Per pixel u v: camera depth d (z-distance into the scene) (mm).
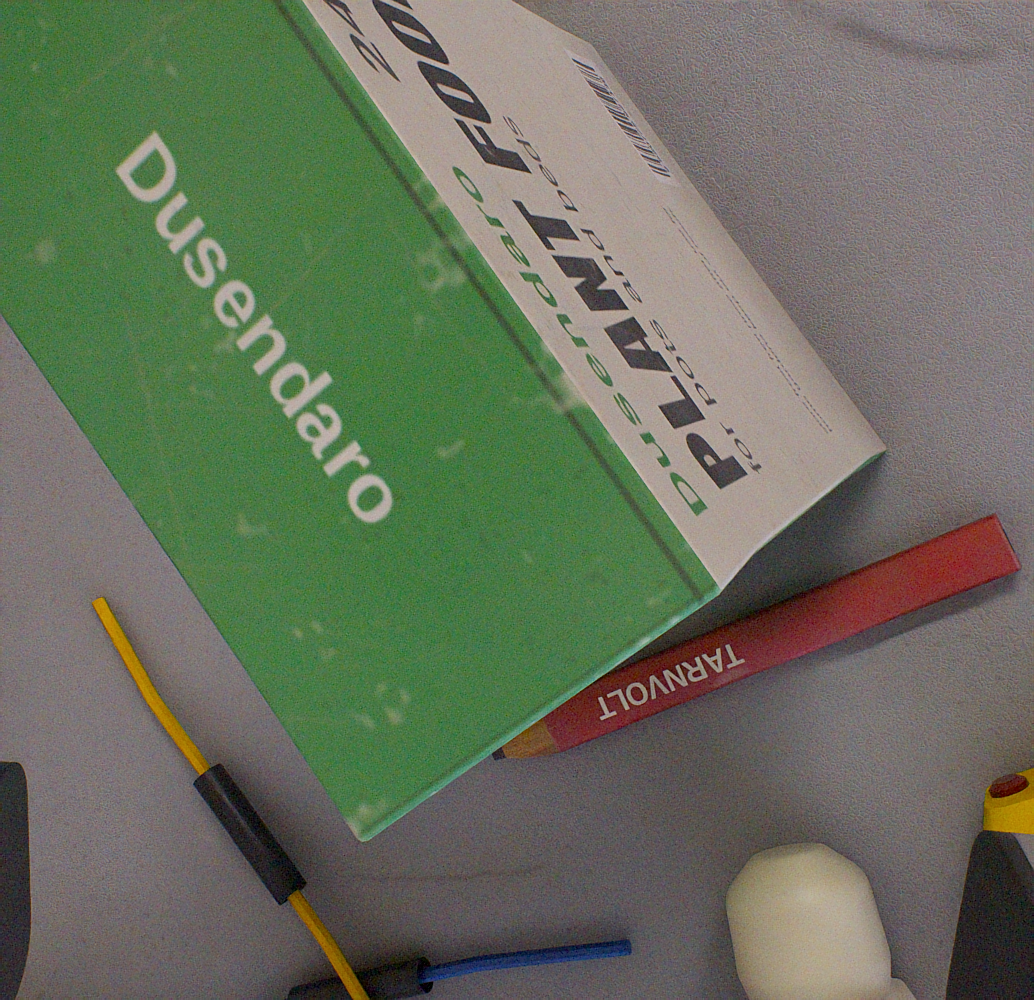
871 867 388
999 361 362
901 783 383
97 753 466
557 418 191
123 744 462
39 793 475
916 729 380
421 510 199
